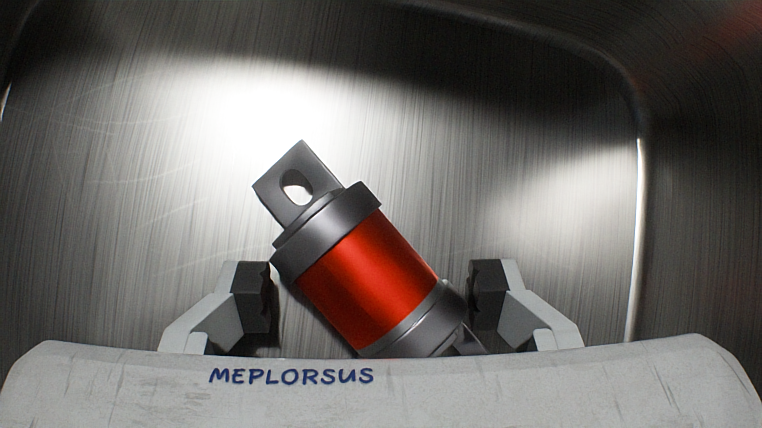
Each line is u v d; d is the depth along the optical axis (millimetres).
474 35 199
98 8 175
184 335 125
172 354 112
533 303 140
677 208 183
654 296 189
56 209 165
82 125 170
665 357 111
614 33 190
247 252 176
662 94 193
